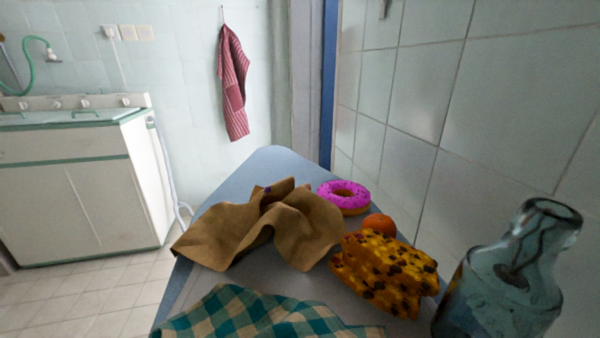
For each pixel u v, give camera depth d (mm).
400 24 423
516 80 248
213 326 242
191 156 1783
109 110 1325
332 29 1468
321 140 1761
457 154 329
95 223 1317
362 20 558
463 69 308
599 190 195
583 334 214
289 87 1695
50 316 1106
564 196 218
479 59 286
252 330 234
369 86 555
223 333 232
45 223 1258
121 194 1282
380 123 522
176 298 274
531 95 236
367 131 586
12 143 1078
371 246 264
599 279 200
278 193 381
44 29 1316
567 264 220
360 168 647
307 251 334
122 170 1231
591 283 205
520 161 251
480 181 299
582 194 205
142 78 1510
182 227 1574
